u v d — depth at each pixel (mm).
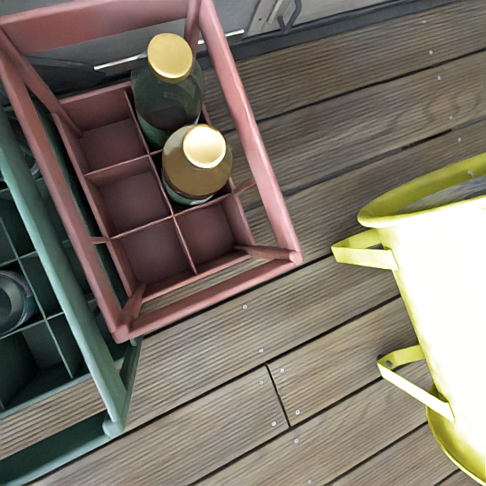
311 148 673
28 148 318
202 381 624
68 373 471
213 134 339
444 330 451
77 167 444
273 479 661
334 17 659
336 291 690
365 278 707
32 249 479
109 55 514
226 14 524
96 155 562
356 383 705
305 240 671
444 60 752
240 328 641
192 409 621
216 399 632
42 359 546
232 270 635
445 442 546
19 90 293
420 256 434
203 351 624
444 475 763
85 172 479
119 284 501
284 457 667
